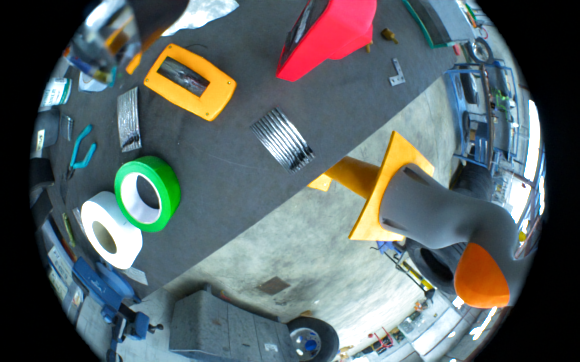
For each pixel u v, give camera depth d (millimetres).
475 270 115
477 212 177
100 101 123
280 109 220
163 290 1195
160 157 200
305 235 1406
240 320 1190
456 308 5405
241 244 1273
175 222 236
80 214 148
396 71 249
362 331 3978
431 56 258
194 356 707
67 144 96
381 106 266
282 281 1548
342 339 3627
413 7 166
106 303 123
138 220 173
